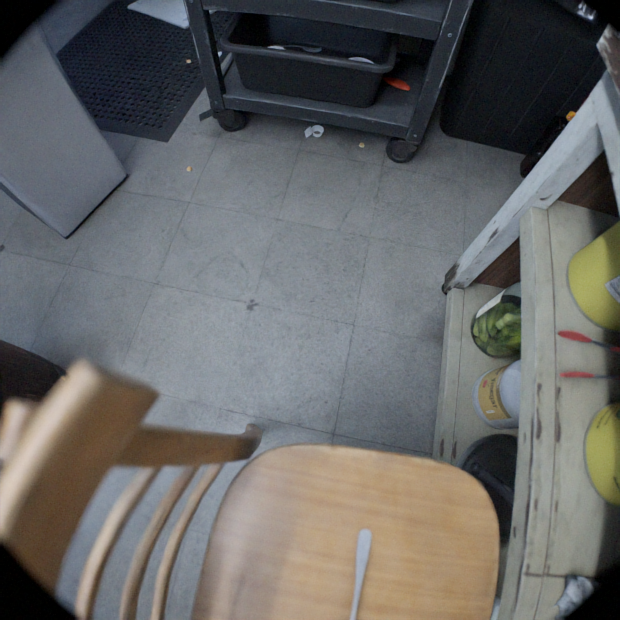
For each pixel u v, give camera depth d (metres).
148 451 0.248
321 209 1.145
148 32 1.485
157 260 1.057
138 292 1.017
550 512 0.429
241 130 1.262
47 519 0.160
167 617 0.718
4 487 0.133
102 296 1.008
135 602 0.284
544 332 0.523
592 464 0.436
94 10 1.605
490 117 1.150
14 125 0.726
